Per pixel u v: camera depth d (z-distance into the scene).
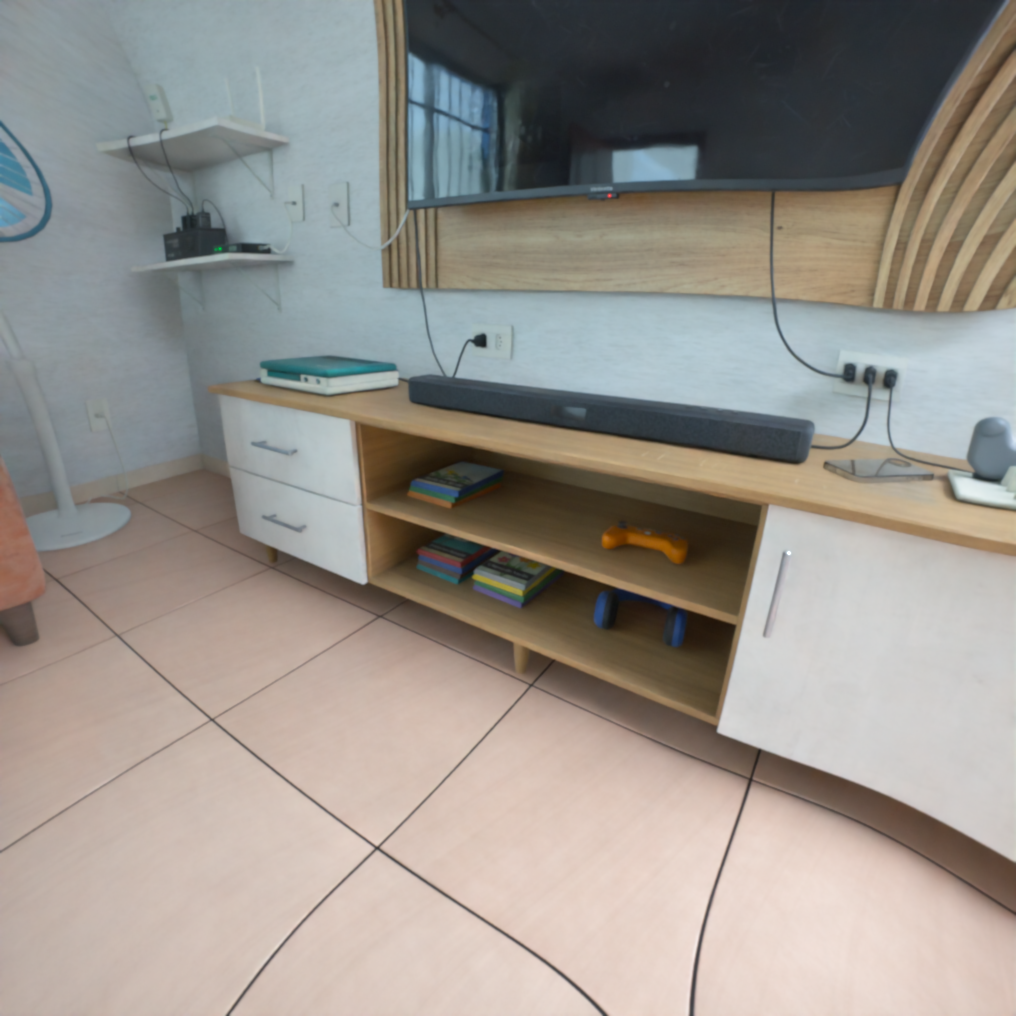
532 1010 0.553
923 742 0.655
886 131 0.711
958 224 0.772
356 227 1.469
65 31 1.726
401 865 0.709
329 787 0.829
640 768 0.883
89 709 0.942
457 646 1.185
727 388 1.064
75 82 1.729
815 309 0.936
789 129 0.763
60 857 0.711
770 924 0.636
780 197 0.883
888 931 0.653
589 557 0.940
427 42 1.042
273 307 1.765
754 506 1.094
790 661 0.730
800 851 0.724
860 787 0.827
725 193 0.931
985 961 0.660
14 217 1.416
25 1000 0.612
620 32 0.848
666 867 0.709
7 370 1.676
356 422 1.105
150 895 0.656
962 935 0.672
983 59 0.740
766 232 0.915
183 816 0.751
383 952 0.596
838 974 0.610
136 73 1.812
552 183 0.998
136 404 2.036
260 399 1.206
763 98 0.769
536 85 0.951
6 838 0.746
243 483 1.391
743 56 0.770
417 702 1.019
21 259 1.663
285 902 0.645
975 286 0.773
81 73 1.738
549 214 1.127
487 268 1.247
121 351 1.938
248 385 1.327
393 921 0.630
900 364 0.873
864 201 0.817
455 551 1.245
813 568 0.679
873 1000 0.603
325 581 1.442
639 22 0.830
